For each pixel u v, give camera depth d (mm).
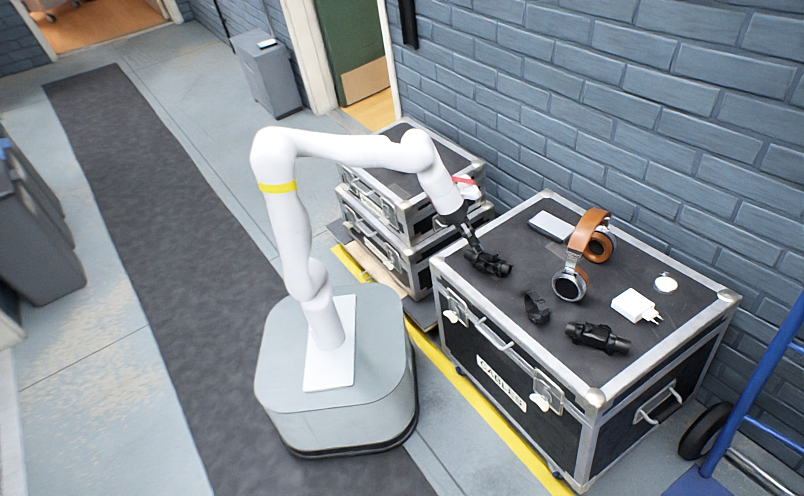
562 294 1285
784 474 1489
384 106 3305
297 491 1616
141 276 2447
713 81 1126
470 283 1384
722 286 1266
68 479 1780
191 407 1891
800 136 1051
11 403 2037
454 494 1548
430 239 1765
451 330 1607
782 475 1488
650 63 1220
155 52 4491
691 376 1398
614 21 1249
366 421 1533
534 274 1375
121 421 1904
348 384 1499
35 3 5219
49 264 2311
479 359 1525
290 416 1495
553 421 1307
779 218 1158
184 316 2221
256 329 2108
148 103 3790
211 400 1899
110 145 3408
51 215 2549
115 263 2551
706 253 1348
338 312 1701
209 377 1973
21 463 1849
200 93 3815
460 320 1488
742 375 1461
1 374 2147
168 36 4726
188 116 3579
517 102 1658
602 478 1527
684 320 1214
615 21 1247
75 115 3784
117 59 4473
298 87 3405
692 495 1466
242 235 2562
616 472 1534
